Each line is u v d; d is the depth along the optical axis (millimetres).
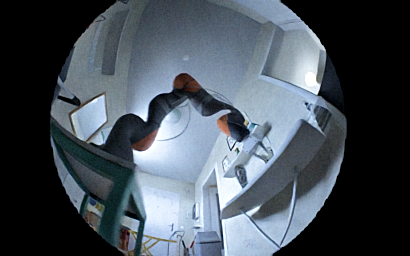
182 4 1073
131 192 174
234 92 1876
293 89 705
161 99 604
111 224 80
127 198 142
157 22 1232
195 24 1292
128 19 908
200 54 1557
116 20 653
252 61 1503
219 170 1861
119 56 1219
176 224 2025
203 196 2266
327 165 308
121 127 444
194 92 635
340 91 250
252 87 1423
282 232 373
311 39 1035
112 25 679
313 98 498
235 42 1435
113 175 150
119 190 133
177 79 631
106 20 541
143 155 2662
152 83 1778
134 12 905
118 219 97
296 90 671
